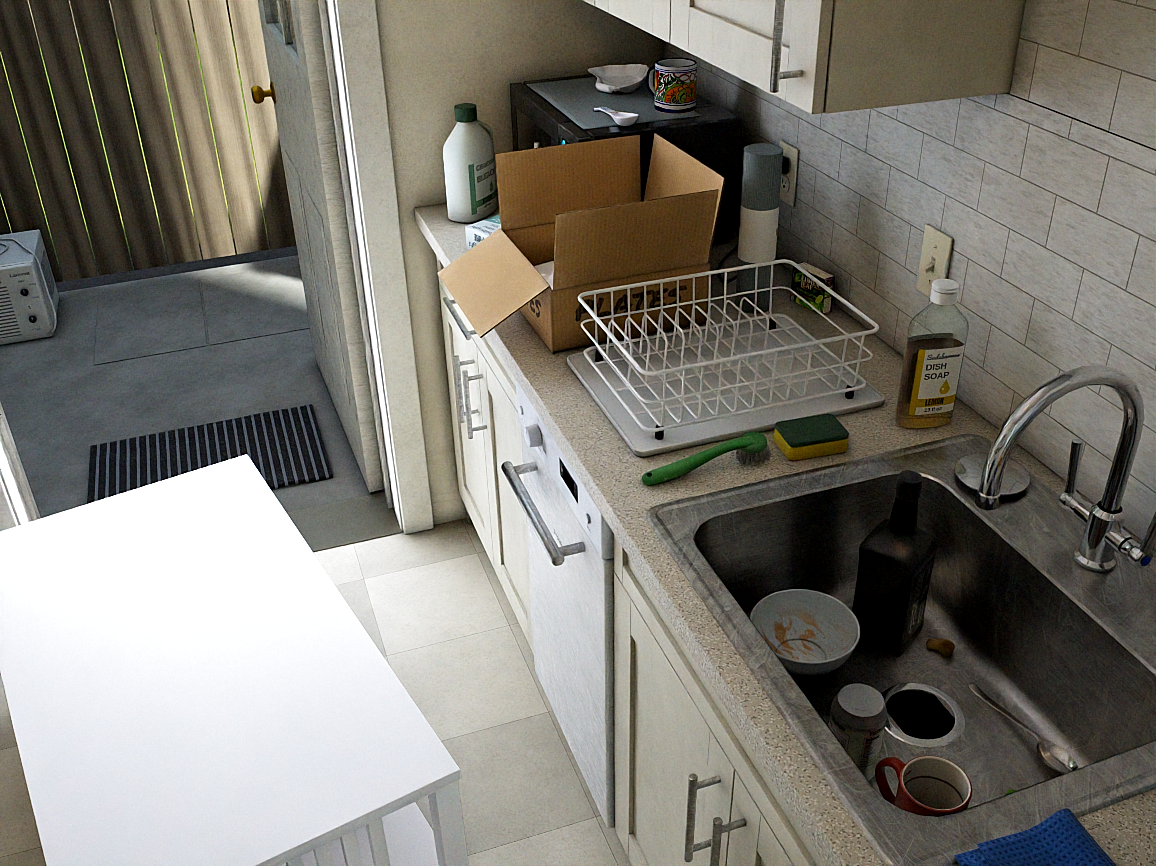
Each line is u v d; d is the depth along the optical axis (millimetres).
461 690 2469
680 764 1572
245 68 4239
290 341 3982
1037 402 1181
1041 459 1569
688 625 1296
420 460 2866
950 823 1041
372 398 2897
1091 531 1344
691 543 1426
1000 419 1641
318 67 2495
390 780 1688
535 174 2033
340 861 1856
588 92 2335
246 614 2026
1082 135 1369
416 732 1772
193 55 4150
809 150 2012
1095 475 1469
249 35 4183
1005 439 1195
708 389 1761
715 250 2270
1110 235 1359
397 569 2845
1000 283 1579
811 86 1383
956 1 1382
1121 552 1316
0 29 3879
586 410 1726
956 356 1597
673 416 1647
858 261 1930
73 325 4145
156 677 1888
